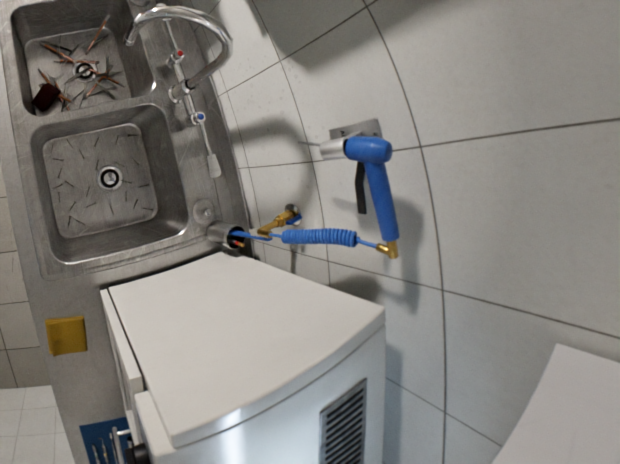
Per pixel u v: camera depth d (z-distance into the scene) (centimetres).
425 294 13.1
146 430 17.0
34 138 71.9
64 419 45.6
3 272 136.6
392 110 20.3
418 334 12.4
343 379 13.6
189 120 62.2
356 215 26.0
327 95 31.4
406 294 15.5
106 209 81.4
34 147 73.0
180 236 60.2
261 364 18.9
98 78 93.2
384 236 17.3
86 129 84.7
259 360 19.6
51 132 78.6
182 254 59.1
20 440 72.8
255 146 51.9
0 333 125.5
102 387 48.9
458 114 11.9
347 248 26.9
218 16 57.1
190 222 61.1
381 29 20.3
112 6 86.2
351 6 24.0
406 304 15.1
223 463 12.2
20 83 72.8
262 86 47.2
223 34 39.2
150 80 74.2
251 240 53.8
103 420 45.2
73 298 56.8
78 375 50.2
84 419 45.5
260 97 48.3
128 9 79.3
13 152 66.9
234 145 60.1
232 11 51.5
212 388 18.5
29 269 59.0
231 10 51.8
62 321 54.2
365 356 14.1
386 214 17.3
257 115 50.1
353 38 24.9
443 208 13.1
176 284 48.2
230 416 14.3
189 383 20.6
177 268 56.0
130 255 59.4
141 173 84.3
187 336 30.0
